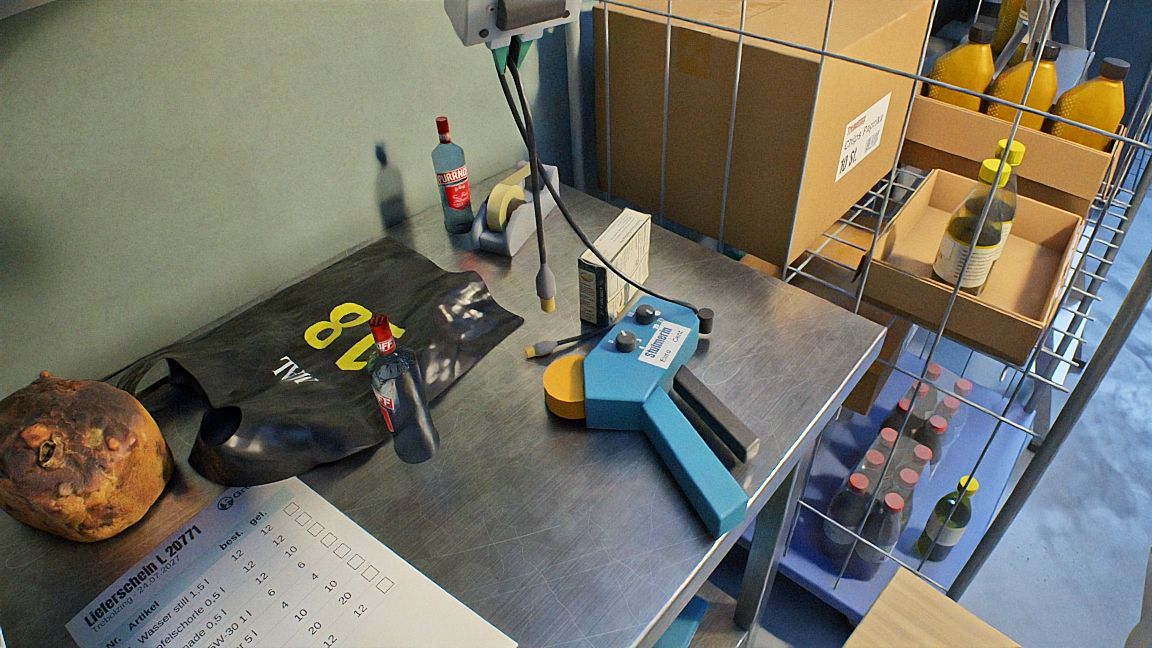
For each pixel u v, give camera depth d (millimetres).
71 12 523
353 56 761
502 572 509
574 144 1055
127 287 659
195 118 650
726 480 530
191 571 497
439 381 655
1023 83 1063
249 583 492
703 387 617
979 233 709
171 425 619
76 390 531
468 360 686
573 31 944
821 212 968
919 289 820
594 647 464
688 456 549
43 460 475
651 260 829
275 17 672
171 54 607
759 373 675
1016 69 1071
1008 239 998
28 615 458
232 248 739
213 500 555
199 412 633
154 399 643
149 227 655
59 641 445
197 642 453
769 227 925
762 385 662
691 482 534
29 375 608
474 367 684
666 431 570
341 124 785
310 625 469
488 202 822
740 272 809
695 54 866
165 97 618
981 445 1446
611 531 537
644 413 591
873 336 718
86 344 645
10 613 457
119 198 620
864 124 961
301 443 568
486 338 715
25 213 555
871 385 1057
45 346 612
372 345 695
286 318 740
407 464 589
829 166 916
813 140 833
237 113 683
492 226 833
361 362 680
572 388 614
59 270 598
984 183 741
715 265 820
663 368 621
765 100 832
